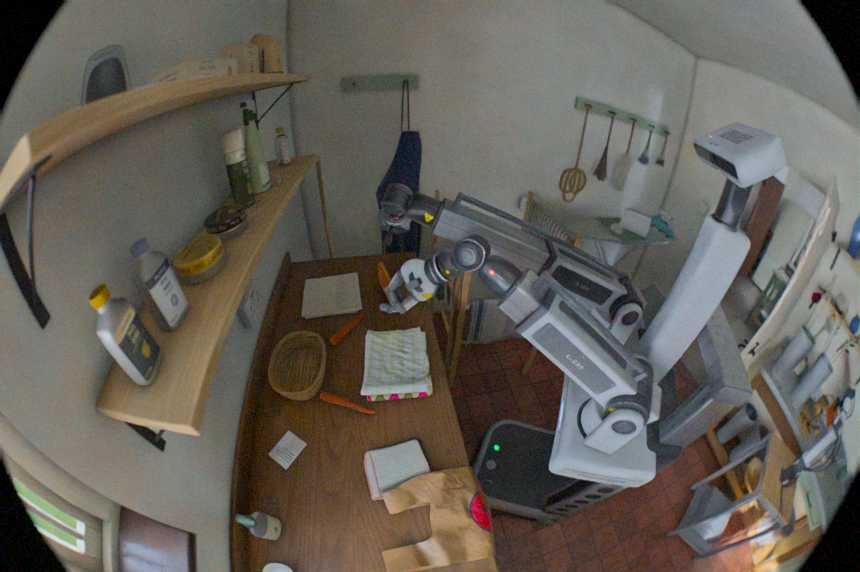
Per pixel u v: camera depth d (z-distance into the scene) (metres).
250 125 0.616
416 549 0.489
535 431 1.380
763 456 0.874
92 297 0.170
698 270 0.427
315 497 0.574
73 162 0.151
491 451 1.301
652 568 0.758
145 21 0.176
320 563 0.435
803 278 0.562
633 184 1.955
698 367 1.913
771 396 0.770
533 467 1.221
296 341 0.974
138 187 0.328
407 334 1.011
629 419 0.430
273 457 0.640
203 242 0.430
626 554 0.897
